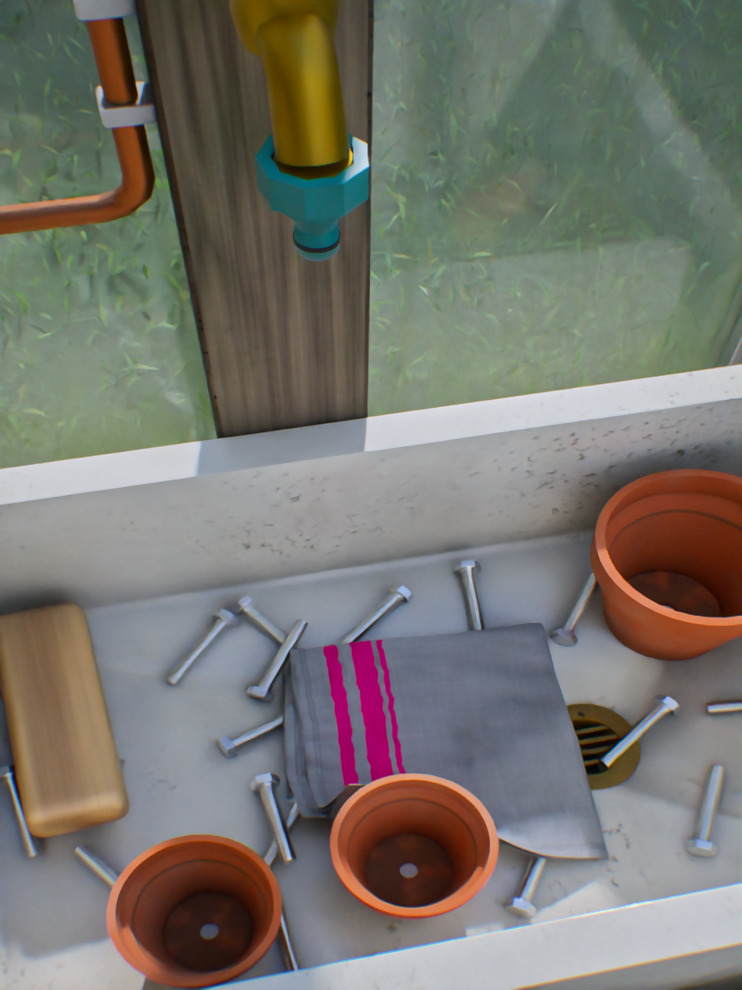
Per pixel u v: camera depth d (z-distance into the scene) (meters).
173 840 0.691
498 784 0.782
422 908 0.670
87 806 0.731
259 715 0.821
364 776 0.792
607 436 0.790
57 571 0.809
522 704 0.819
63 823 0.728
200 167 0.558
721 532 0.839
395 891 0.748
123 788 0.746
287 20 0.401
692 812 0.785
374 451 0.751
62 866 0.759
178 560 0.828
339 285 0.651
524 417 0.768
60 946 0.730
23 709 0.768
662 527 0.847
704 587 0.879
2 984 0.716
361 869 0.742
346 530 0.836
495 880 0.757
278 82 0.403
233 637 0.856
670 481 0.810
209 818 0.778
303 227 0.451
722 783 0.797
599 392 0.781
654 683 0.839
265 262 0.623
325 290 0.652
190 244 0.601
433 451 0.764
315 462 0.749
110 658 0.845
